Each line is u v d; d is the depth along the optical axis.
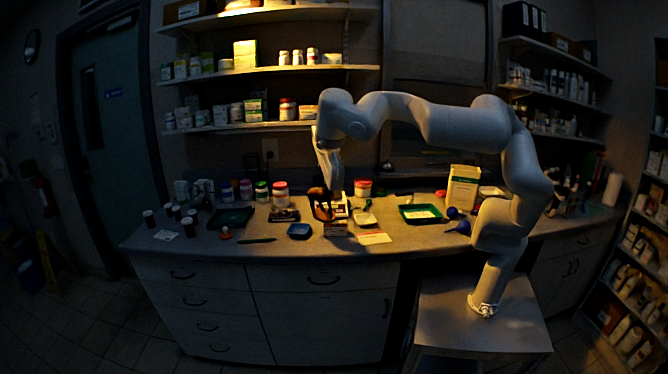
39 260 1.403
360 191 1.157
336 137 0.554
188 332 0.928
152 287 0.812
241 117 1.015
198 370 1.018
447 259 1.614
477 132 0.388
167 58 1.013
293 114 1.034
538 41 0.918
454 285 0.812
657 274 0.548
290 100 1.005
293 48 1.071
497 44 1.093
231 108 0.990
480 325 0.626
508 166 0.418
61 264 1.469
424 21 1.047
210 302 0.846
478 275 0.848
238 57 0.918
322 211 0.847
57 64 0.845
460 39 1.085
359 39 1.074
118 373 0.808
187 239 0.797
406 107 0.515
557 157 1.381
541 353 0.476
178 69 0.896
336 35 1.061
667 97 0.529
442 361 0.929
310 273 0.807
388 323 0.944
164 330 1.225
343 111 0.481
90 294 1.301
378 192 1.183
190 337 0.944
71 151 1.119
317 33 1.051
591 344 0.904
